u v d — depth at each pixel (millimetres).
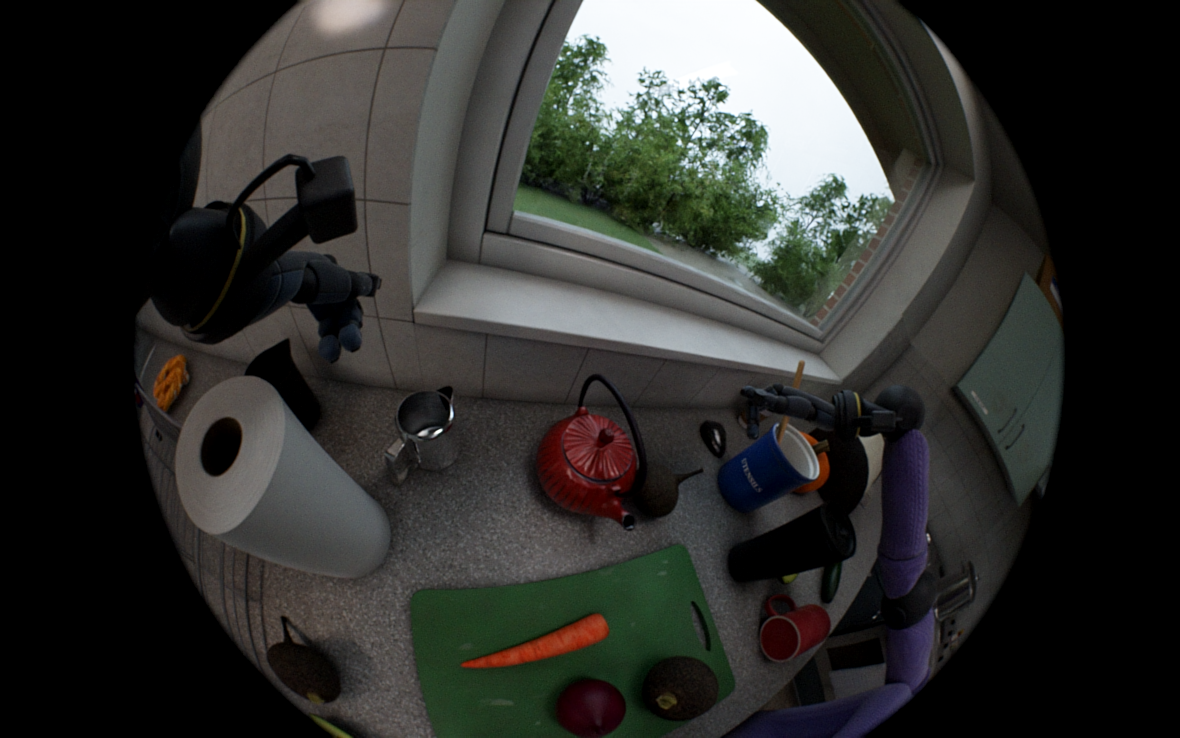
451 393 302
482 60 191
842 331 827
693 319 564
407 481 264
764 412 554
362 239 194
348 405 291
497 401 416
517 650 156
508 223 386
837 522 221
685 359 442
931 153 281
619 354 402
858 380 895
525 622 191
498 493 306
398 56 91
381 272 225
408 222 202
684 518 368
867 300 724
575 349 374
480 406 396
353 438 264
